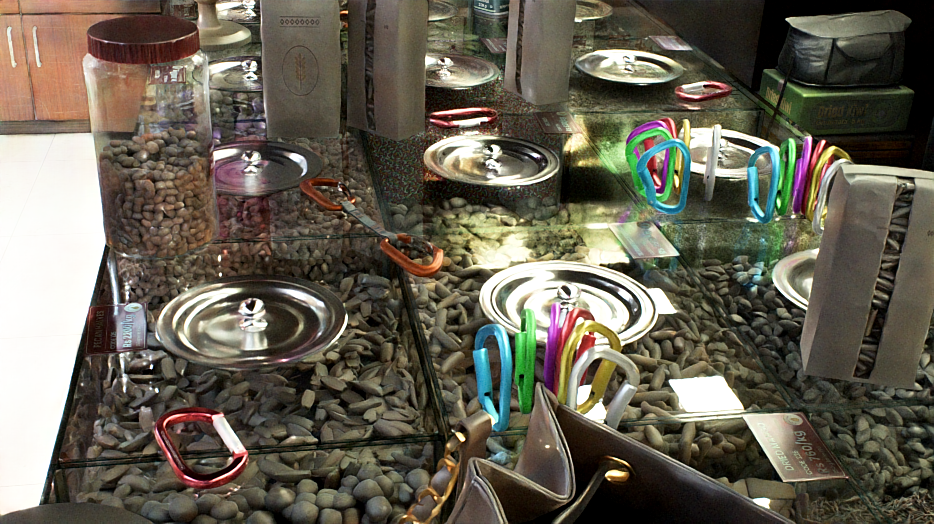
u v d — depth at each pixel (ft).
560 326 3.714
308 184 4.575
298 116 5.079
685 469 1.827
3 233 10.800
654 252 4.187
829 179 4.264
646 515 1.972
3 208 11.315
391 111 5.090
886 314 3.285
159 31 3.770
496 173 4.903
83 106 12.947
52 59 12.639
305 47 4.932
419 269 3.943
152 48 3.651
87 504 1.572
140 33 3.739
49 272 10.117
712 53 13.193
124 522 1.541
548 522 2.188
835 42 10.380
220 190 4.551
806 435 3.156
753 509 1.703
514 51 5.723
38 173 12.162
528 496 1.742
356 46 5.079
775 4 14.786
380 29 4.949
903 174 3.161
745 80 13.436
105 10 12.496
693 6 12.880
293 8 4.866
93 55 3.710
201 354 3.417
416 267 3.956
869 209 3.164
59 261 10.318
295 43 4.920
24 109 12.842
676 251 4.202
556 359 3.120
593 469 1.944
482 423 1.853
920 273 3.208
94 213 11.290
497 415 3.138
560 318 3.759
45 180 11.997
